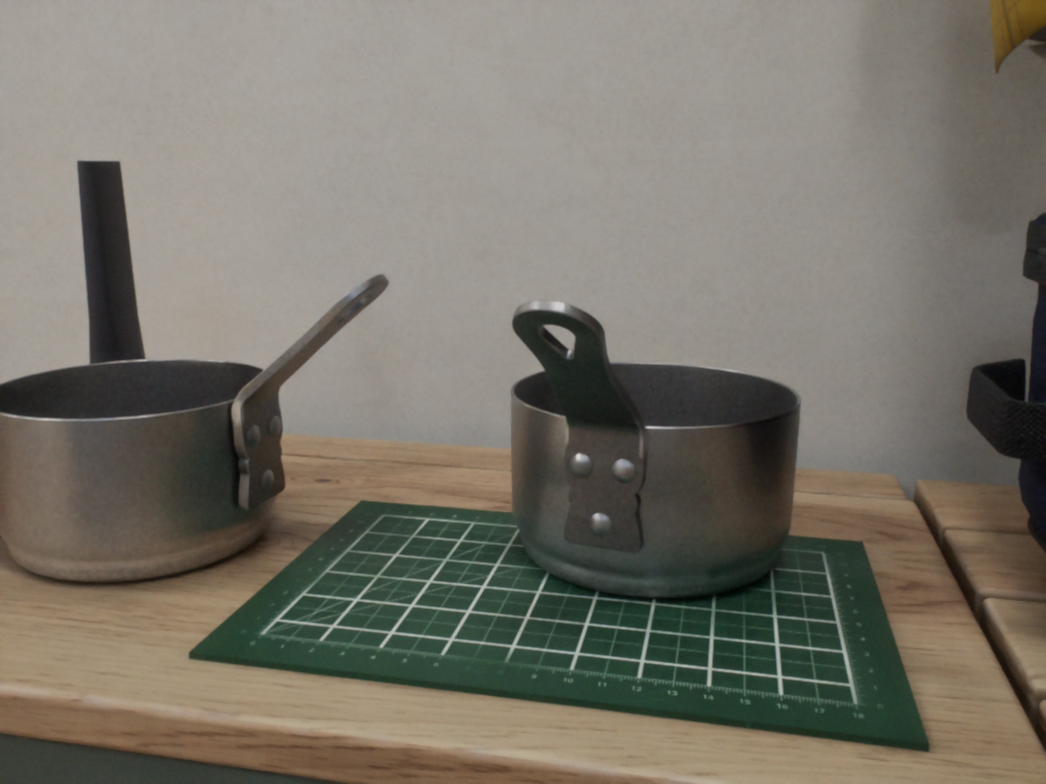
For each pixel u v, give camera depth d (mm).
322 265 689
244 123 678
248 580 450
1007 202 581
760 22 590
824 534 506
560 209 642
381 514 526
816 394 631
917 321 607
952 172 584
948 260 595
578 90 622
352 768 331
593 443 399
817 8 581
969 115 575
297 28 655
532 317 330
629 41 609
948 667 373
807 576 448
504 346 671
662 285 638
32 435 423
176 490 438
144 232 714
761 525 419
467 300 670
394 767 327
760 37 591
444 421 694
